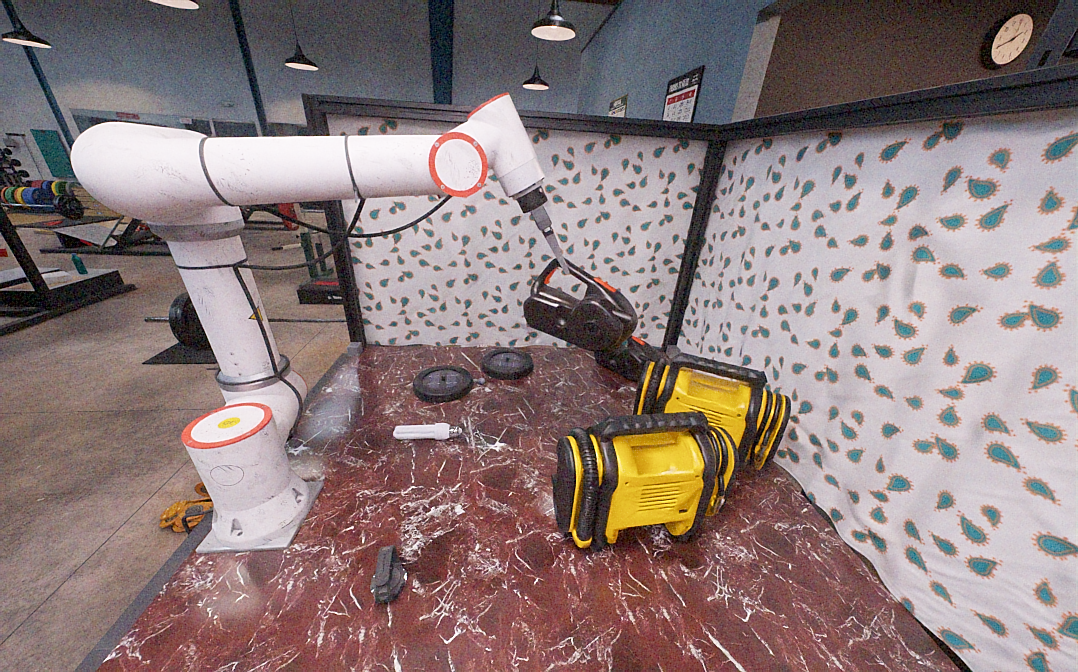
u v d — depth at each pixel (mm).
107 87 9953
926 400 588
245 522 618
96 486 1754
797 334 846
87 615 1279
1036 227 470
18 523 1567
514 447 903
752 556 677
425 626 548
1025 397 476
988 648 517
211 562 615
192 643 514
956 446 556
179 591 573
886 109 614
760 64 1840
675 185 1194
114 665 488
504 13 10172
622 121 1049
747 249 1017
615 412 1055
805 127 767
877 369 665
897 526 636
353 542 660
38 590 1341
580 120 1041
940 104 538
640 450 632
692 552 678
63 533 1538
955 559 546
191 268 569
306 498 702
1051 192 457
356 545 655
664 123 1061
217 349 637
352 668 499
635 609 585
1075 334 436
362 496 750
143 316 3479
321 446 870
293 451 851
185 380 2577
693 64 2307
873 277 681
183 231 536
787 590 625
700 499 638
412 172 487
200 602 560
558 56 10745
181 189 427
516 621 560
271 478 627
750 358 1007
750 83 1873
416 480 794
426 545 662
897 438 630
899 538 629
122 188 413
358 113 986
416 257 1229
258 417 615
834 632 571
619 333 684
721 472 647
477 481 801
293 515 667
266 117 10633
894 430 638
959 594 544
